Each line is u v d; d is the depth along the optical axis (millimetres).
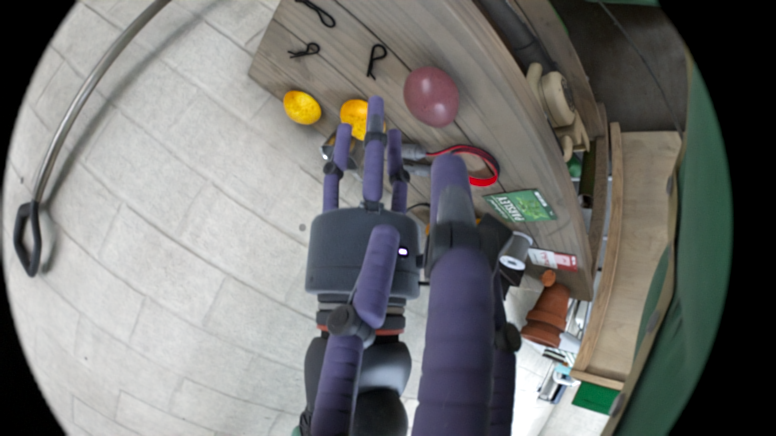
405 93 259
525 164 319
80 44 218
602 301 563
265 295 507
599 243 565
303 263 548
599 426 1486
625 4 320
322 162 557
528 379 1308
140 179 366
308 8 250
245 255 484
